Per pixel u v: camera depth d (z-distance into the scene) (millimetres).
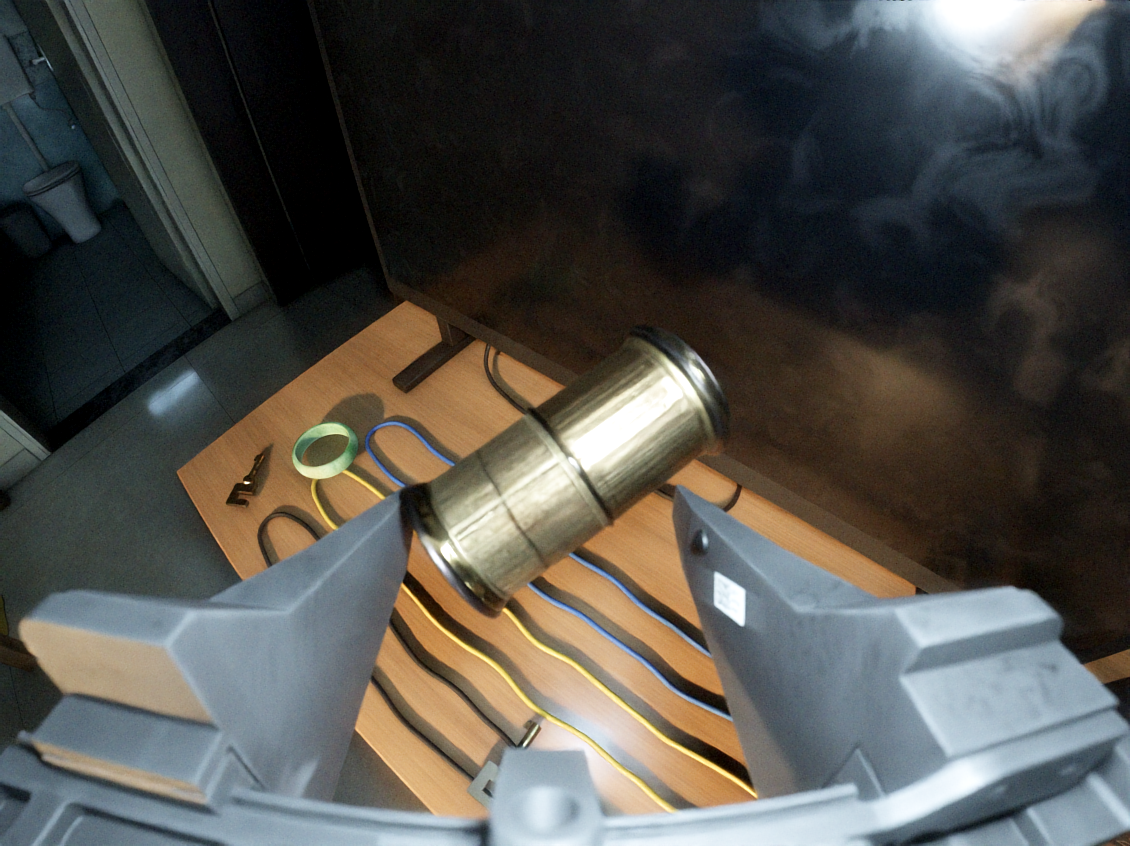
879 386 229
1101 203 117
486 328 459
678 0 172
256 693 58
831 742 58
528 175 300
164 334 1551
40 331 1682
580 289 340
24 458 1109
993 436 196
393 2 264
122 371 1427
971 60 121
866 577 349
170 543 983
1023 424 181
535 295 378
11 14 1704
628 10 188
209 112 1079
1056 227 132
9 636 725
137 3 864
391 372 534
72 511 1041
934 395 209
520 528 100
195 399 1306
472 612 355
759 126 190
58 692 732
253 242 1386
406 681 320
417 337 571
